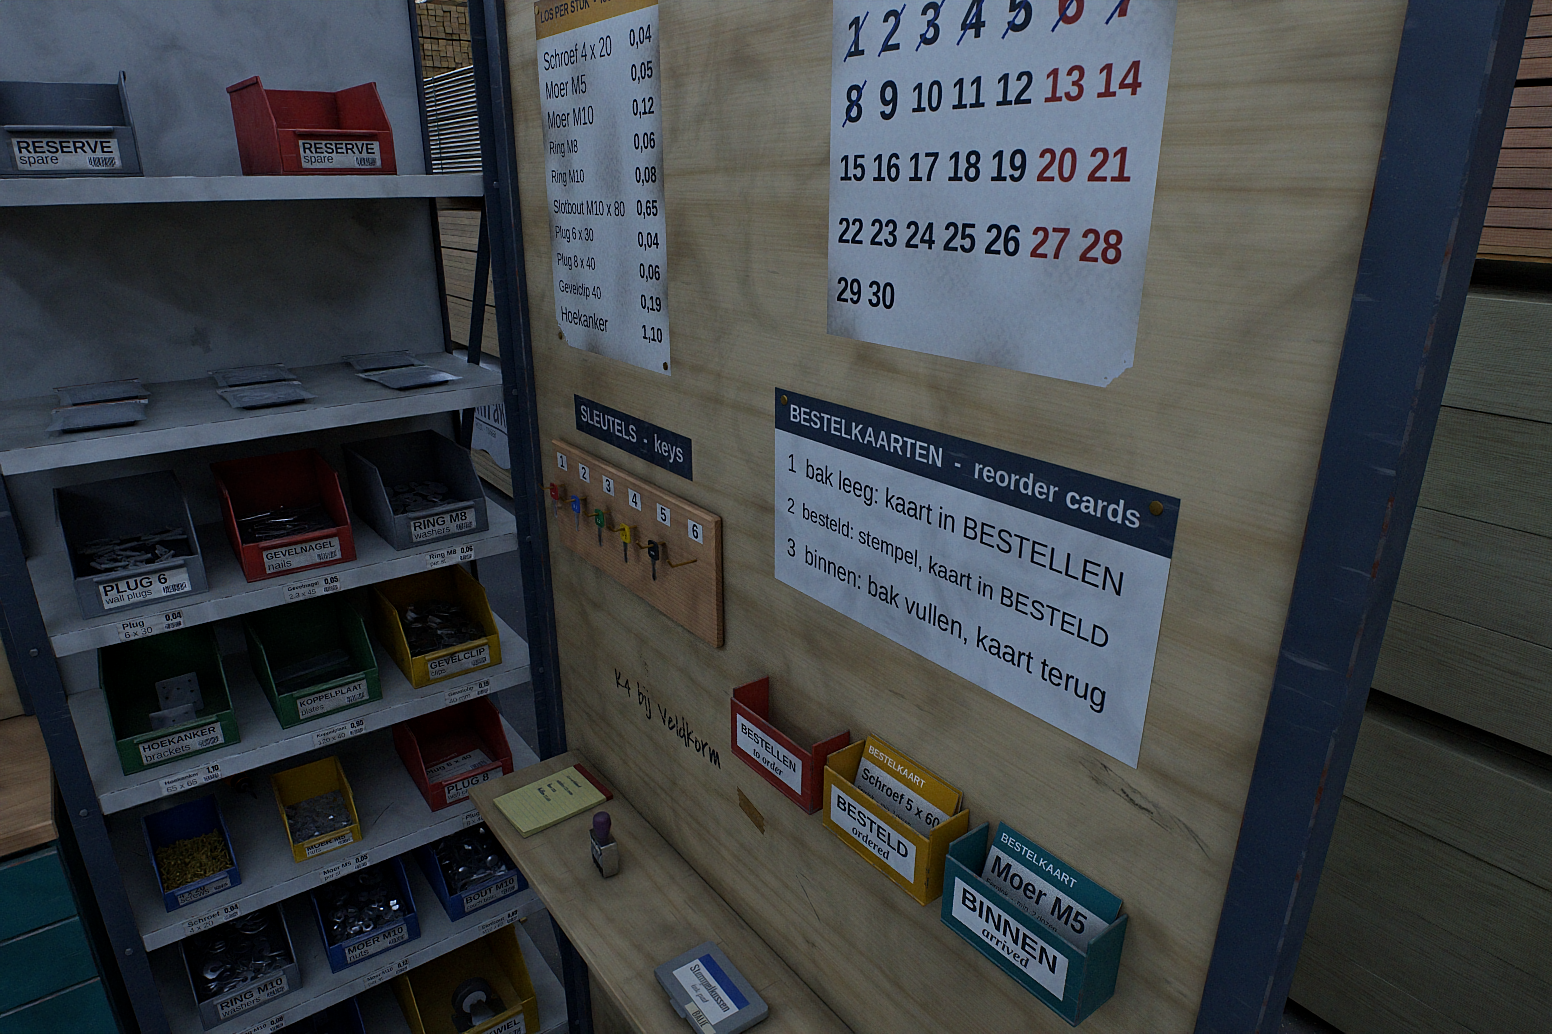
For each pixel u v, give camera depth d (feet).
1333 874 5.956
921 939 2.898
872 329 2.511
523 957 6.517
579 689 4.837
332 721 4.562
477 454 17.889
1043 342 2.075
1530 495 4.616
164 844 4.777
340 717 4.597
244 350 4.855
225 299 4.737
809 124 2.545
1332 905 6.001
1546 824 4.909
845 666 2.926
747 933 3.786
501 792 4.668
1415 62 1.371
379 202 5.055
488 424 16.877
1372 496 1.550
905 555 2.592
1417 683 5.224
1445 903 5.424
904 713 2.739
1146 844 2.128
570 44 3.522
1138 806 2.125
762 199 2.779
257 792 5.281
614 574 4.077
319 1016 5.911
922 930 2.884
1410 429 1.488
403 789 5.321
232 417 3.938
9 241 4.145
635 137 3.282
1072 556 2.132
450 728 5.870
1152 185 1.793
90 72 4.153
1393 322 1.471
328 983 4.961
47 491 4.493
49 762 4.263
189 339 4.689
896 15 2.216
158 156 4.398
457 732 5.860
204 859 4.676
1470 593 4.923
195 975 4.873
